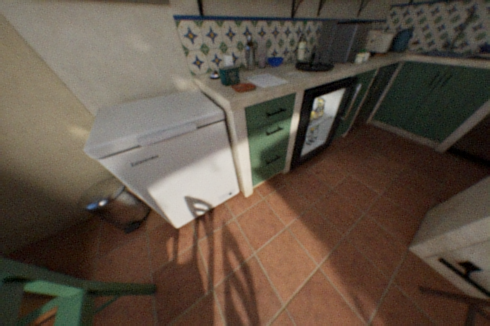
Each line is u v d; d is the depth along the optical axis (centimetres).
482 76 130.9
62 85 74.1
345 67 117.2
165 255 97.9
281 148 118.4
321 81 96.5
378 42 163.5
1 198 83.5
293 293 82.8
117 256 97.8
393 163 160.0
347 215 116.6
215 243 102.8
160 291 84.3
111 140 55.8
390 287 84.1
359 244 100.9
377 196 129.3
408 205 122.2
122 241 104.8
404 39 169.4
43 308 48.8
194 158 81.8
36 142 79.5
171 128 65.2
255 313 77.2
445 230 79.9
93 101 83.5
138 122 66.3
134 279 88.6
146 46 83.8
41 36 63.6
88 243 104.3
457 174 146.8
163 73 95.0
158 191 79.9
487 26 148.8
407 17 188.1
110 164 59.4
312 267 91.6
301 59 135.7
